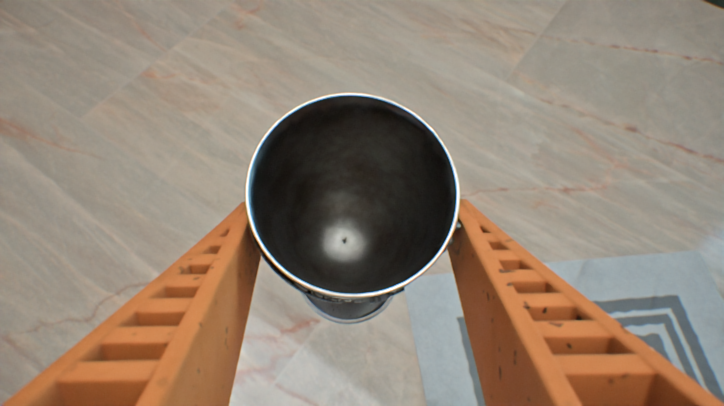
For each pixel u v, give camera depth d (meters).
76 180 0.454
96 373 0.068
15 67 0.512
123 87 0.509
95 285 0.408
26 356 0.379
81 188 0.450
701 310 0.430
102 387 0.067
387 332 0.405
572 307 0.082
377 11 0.586
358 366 0.391
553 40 0.581
